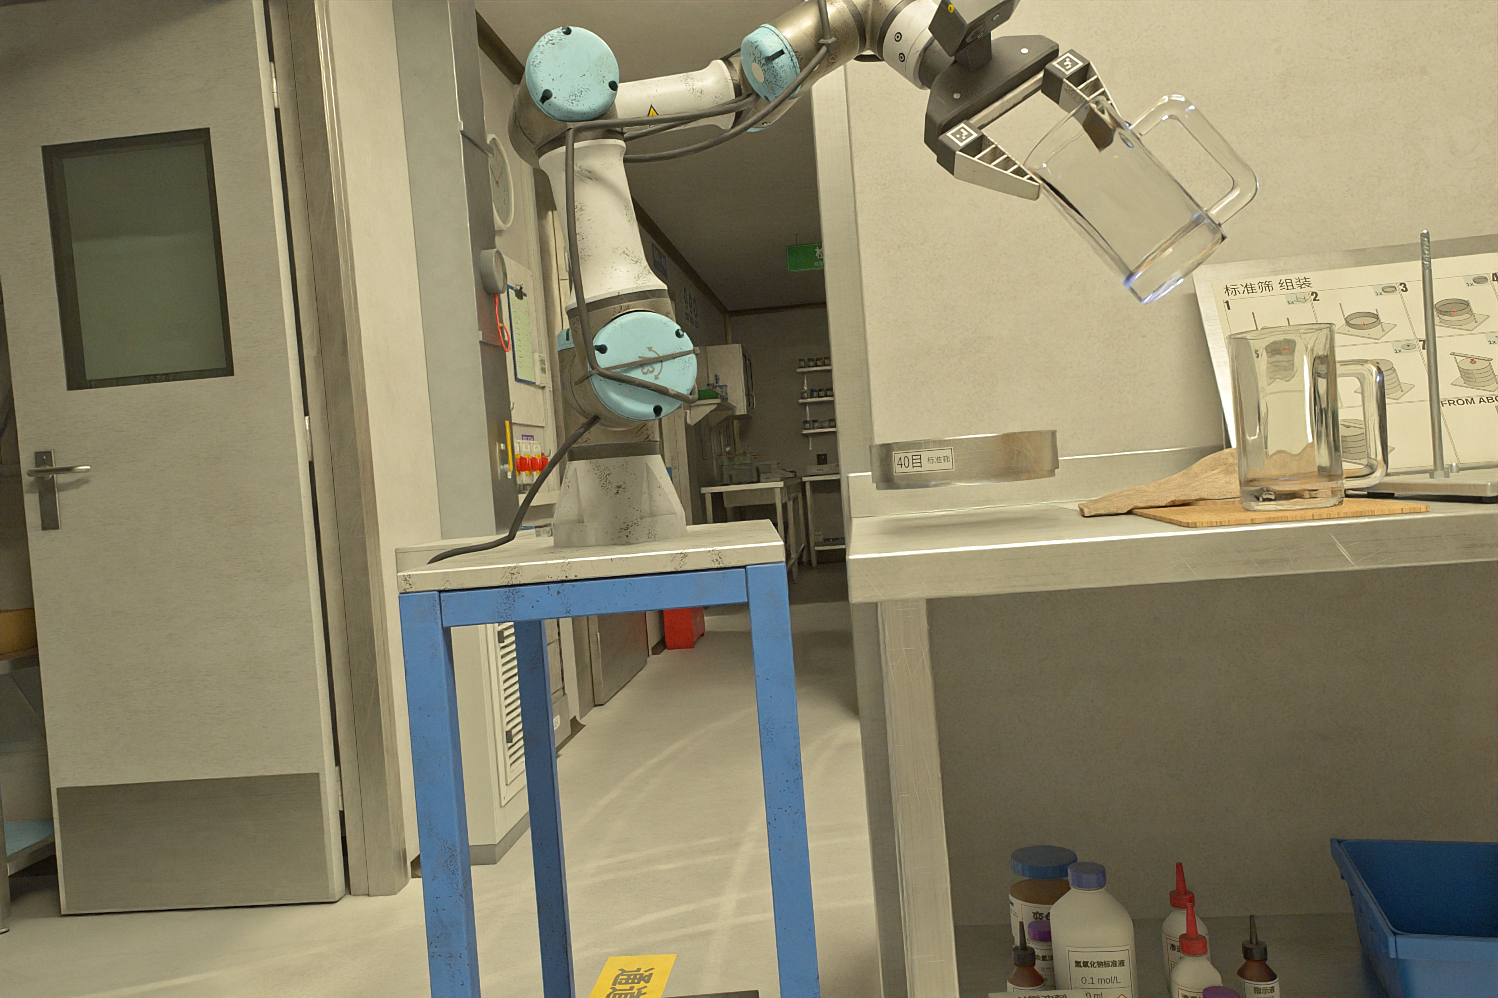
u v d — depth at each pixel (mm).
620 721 4429
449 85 3122
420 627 914
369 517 2702
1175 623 1578
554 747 1367
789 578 9687
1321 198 1543
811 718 4209
